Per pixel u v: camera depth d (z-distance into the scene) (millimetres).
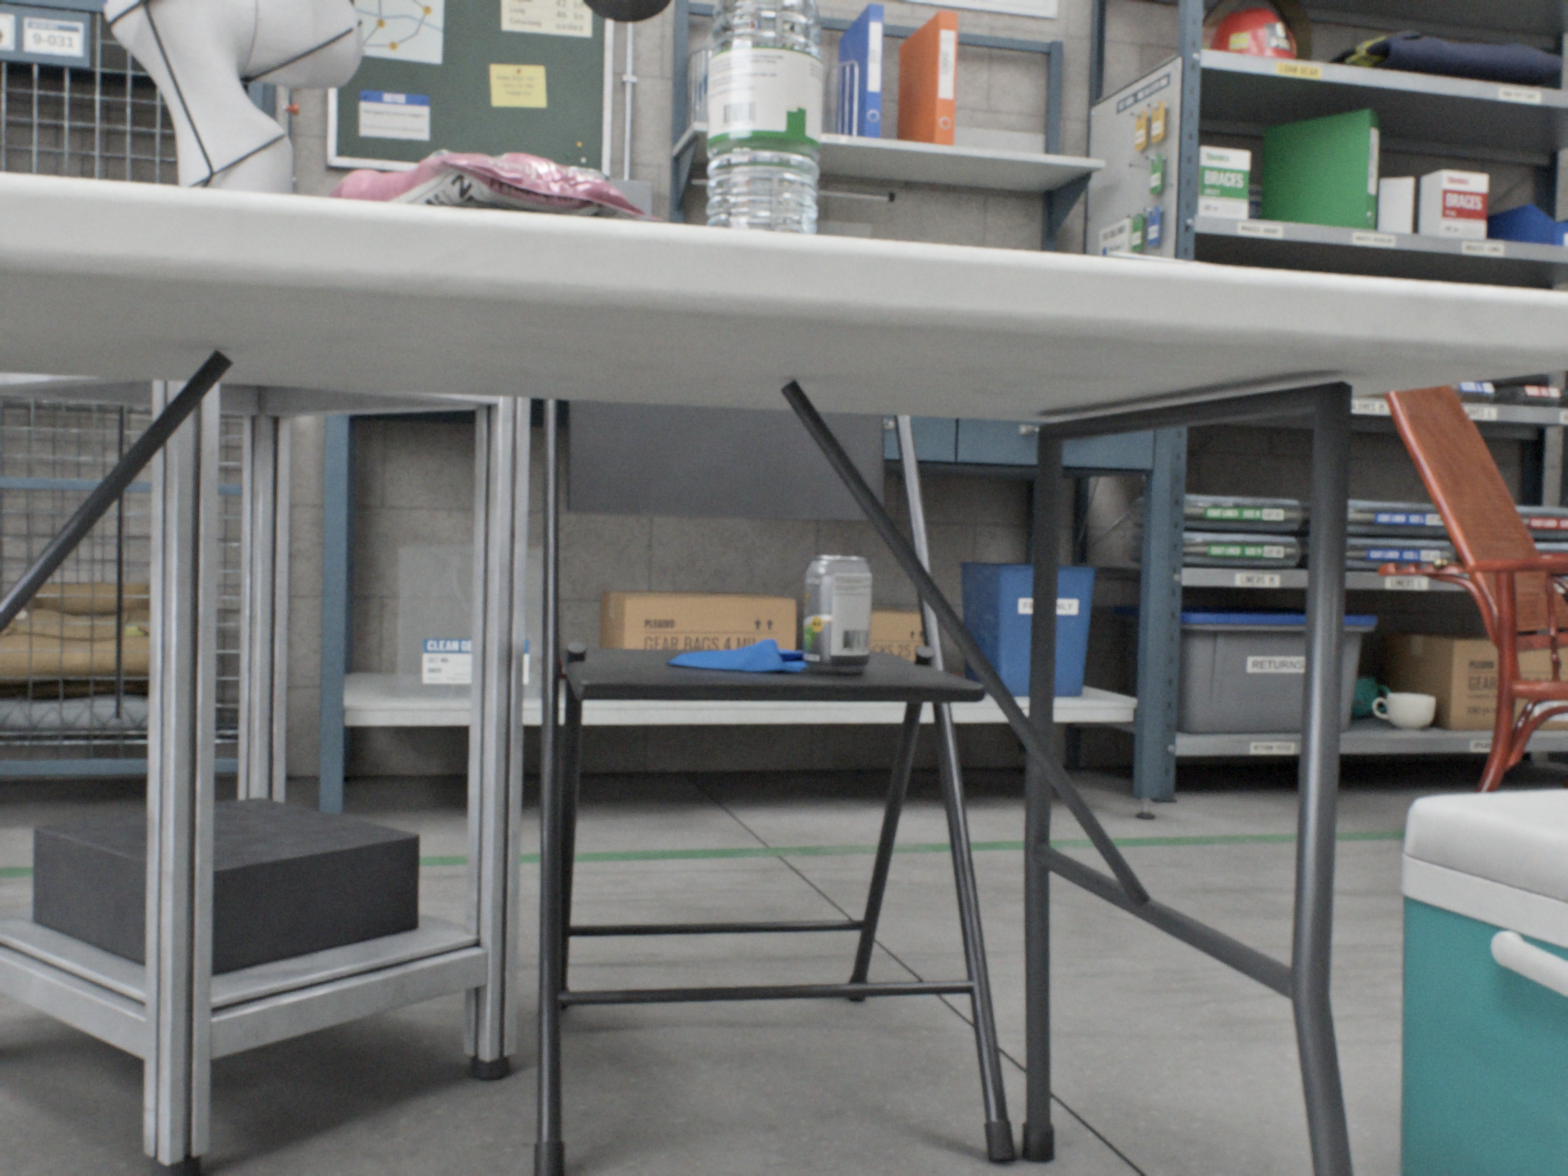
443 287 746
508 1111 1532
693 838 2893
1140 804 3394
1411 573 3012
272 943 1496
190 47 1517
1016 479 3703
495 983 1606
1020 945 2203
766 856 2752
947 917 2352
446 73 3446
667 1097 1581
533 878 2534
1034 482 3770
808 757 3739
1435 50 3565
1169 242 3402
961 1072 1678
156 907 1336
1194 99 3373
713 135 866
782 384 1155
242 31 1543
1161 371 993
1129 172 3593
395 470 3469
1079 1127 1531
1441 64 3582
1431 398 3268
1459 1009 1322
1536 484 4194
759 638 3174
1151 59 3885
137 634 3013
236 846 1546
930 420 3040
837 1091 1611
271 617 1882
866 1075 1661
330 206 731
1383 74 3491
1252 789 3640
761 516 1818
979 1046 1488
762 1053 1721
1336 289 865
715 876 2584
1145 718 3198
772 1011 1872
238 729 3049
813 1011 1876
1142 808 3344
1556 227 3681
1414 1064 1373
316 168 3400
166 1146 1328
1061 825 3123
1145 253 3509
